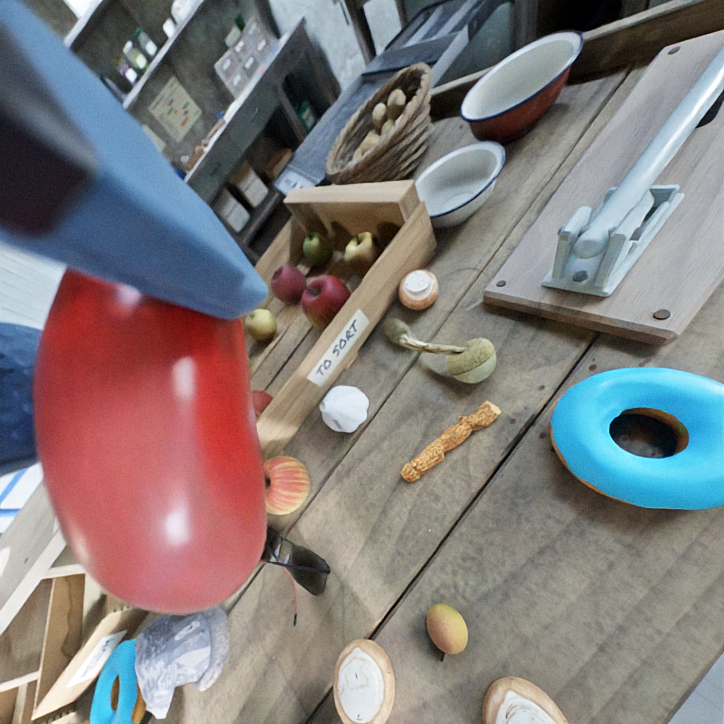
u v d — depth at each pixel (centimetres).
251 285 5.7
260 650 26.9
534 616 17.5
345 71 224.5
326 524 28.3
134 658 32.4
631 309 19.5
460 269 31.7
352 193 33.2
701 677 13.6
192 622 28.9
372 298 31.5
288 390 30.3
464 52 119.6
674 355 18.7
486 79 35.1
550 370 22.5
